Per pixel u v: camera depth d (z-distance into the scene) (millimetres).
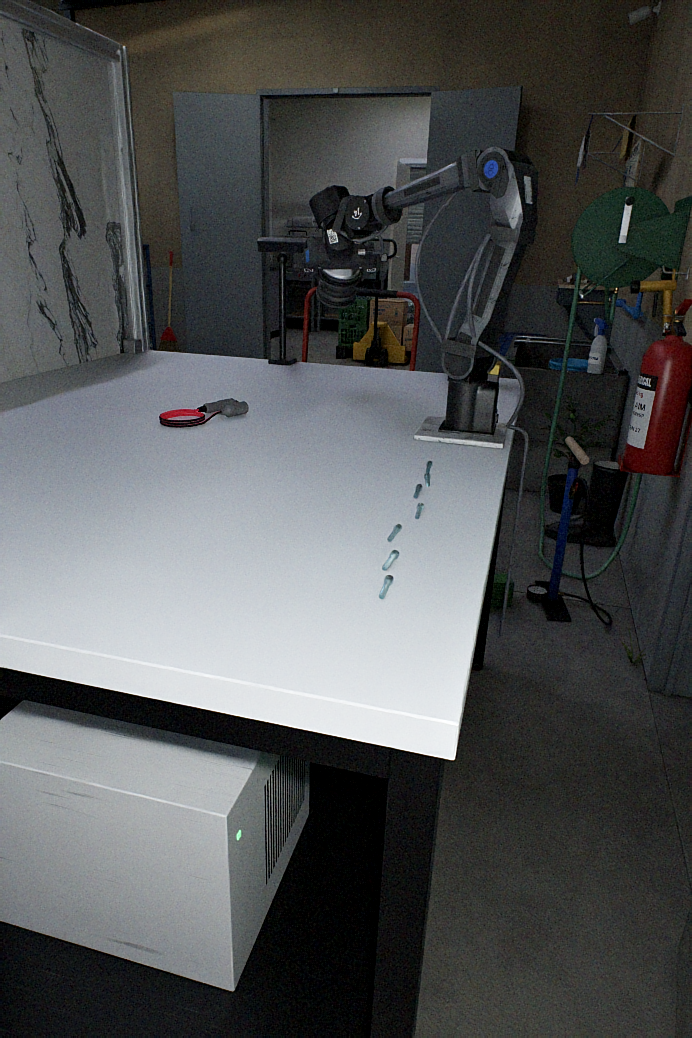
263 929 1003
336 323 9798
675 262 2395
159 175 5648
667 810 1553
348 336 7594
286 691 513
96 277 1772
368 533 794
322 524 815
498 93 4669
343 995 919
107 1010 891
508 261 1067
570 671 2051
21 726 934
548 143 4847
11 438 1105
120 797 837
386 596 654
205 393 1470
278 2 4977
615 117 4690
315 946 981
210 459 1037
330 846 1144
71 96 1597
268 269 5805
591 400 3294
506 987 1170
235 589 657
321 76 5074
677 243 2374
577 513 3280
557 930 1271
